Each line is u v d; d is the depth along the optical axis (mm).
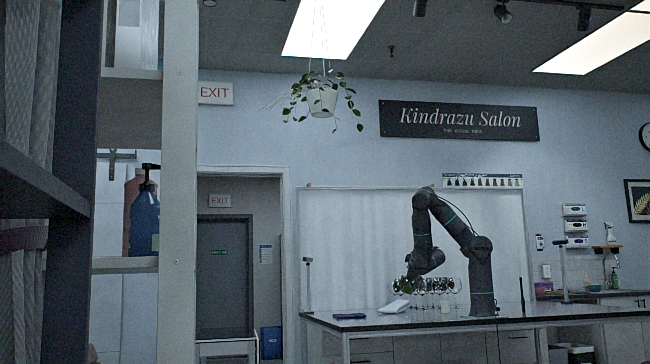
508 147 5323
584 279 5061
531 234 5203
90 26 746
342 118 4974
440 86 5273
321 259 3945
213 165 4599
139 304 4280
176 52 1032
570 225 5257
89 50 740
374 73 5001
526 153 5358
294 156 4800
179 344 937
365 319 2978
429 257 3002
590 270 5270
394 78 5145
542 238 5192
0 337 758
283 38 4211
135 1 1082
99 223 4265
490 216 4300
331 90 2823
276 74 4904
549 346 4724
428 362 4101
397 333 2647
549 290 4921
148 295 4308
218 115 4710
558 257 5215
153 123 1317
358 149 4953
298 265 3874
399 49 4486
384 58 4662
